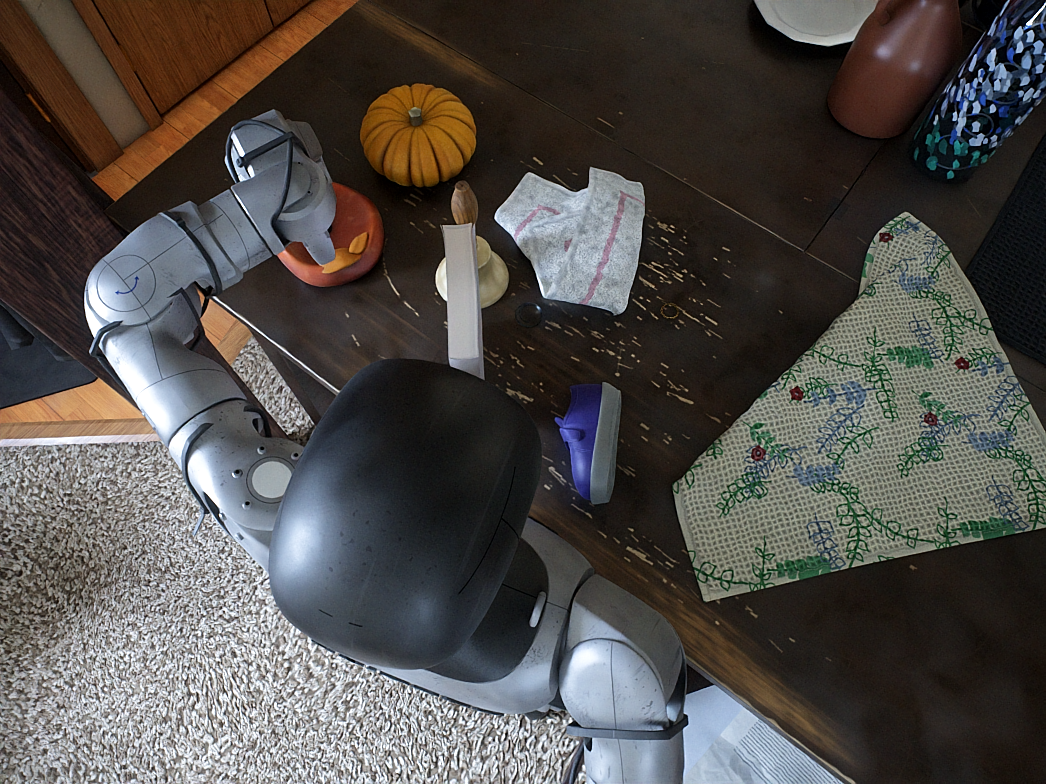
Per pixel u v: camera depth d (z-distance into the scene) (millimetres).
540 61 951
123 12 1824
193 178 877
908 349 774
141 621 1553
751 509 711
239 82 2151
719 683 654
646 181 874
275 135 561
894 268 808
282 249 576
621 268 788
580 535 706
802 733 638
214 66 2132
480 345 645
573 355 783
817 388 758
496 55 955
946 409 754
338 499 299
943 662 660
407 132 822
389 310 805
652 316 801
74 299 835
